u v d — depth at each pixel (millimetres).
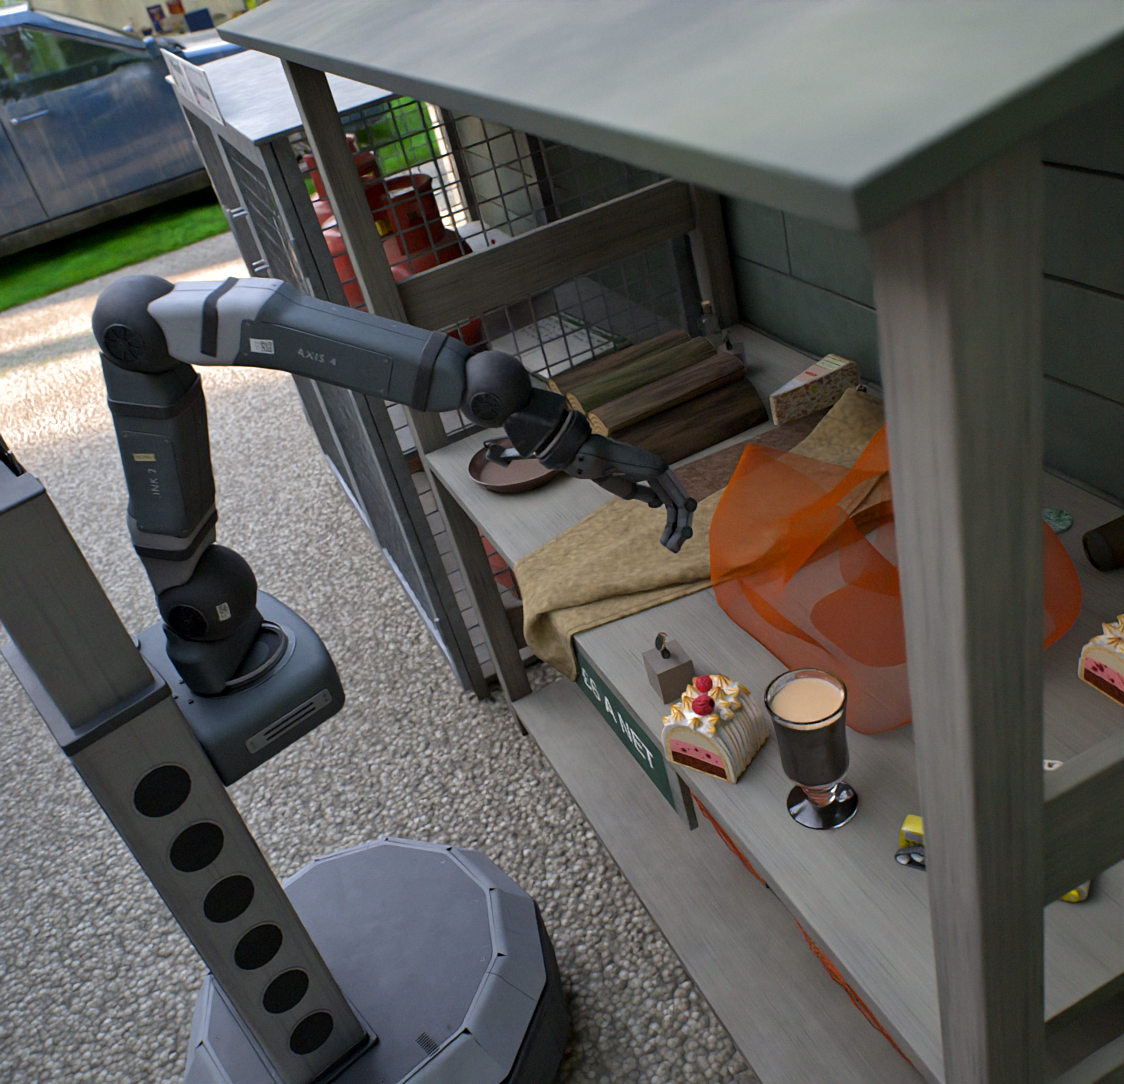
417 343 1045
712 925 1685
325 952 1624
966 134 360
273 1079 1461
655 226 1939
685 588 1411
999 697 563
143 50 6691
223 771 1243
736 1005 1565
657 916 1722
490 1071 1455
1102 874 937
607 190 2426
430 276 1813
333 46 1011
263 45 1280
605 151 519
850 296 1722
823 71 446
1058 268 1298
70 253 7045
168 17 13281
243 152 2002
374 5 1132
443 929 1607
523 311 2625
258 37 1297
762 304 1997
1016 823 619
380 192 2431
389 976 1561
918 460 506
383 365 1038
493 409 1043
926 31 438
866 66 431
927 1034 858
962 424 471
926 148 356
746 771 1131
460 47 777
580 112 531
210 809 1217
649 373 1778
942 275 436
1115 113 1136
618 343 2293
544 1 796
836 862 1011
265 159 1779
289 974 1358
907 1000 885
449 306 1848
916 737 625
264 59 2693
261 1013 1348
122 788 1142
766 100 444
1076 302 1293
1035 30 395
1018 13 415
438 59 772
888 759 1099
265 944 1320
